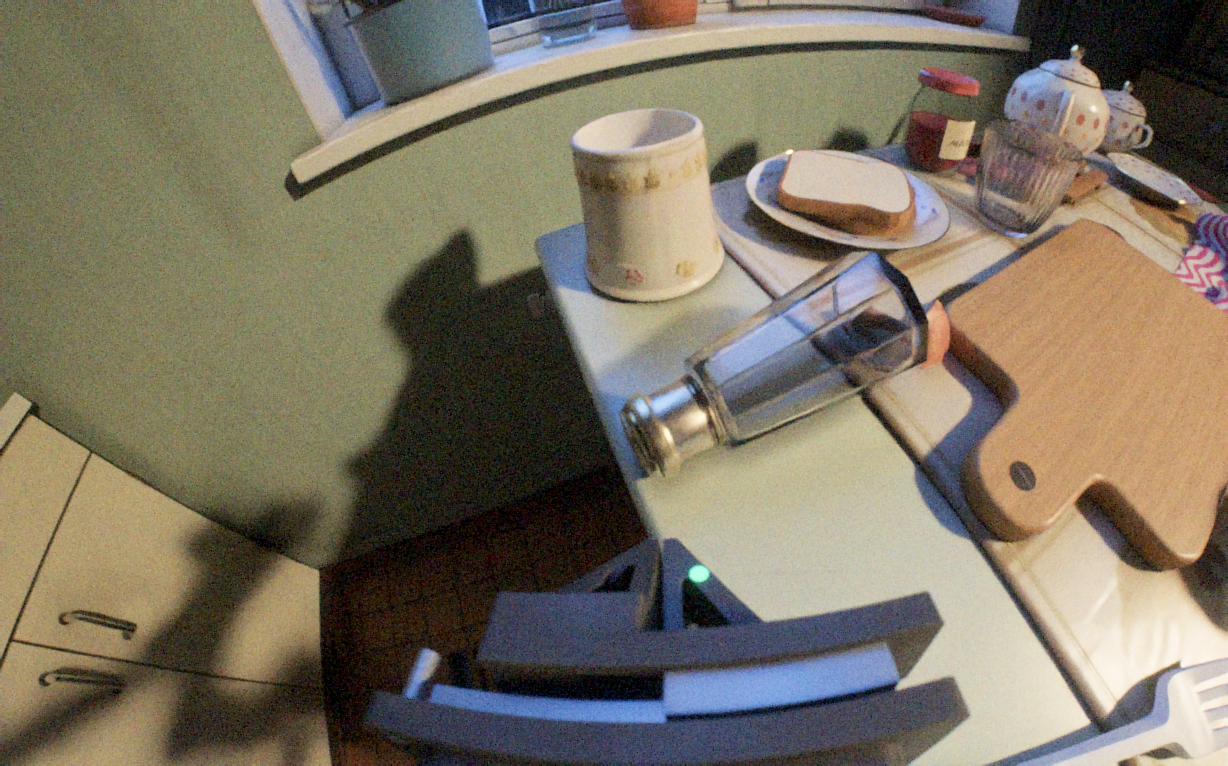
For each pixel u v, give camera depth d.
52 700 0.190
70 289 0.254
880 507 0.166
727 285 0.272
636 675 0.068
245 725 0.426
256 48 0.230
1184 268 0.214
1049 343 0.180
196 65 0.211
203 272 0.339
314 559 0.837
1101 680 0.091
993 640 0.118
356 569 0.905
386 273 0.453
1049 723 0.090
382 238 0.421
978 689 0.109
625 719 0.059
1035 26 0.419
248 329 0.413
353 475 0.680
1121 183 0.320
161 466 0.472
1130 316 0.179
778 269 0.273
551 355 0.656
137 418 0.399
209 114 0.245
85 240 0.239
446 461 0.749
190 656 0.401
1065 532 0.133
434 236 0.447
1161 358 0.155
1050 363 0.172
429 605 0.853
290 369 0.481
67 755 0.176
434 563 0.920
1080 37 0.473
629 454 0.205
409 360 0.557
